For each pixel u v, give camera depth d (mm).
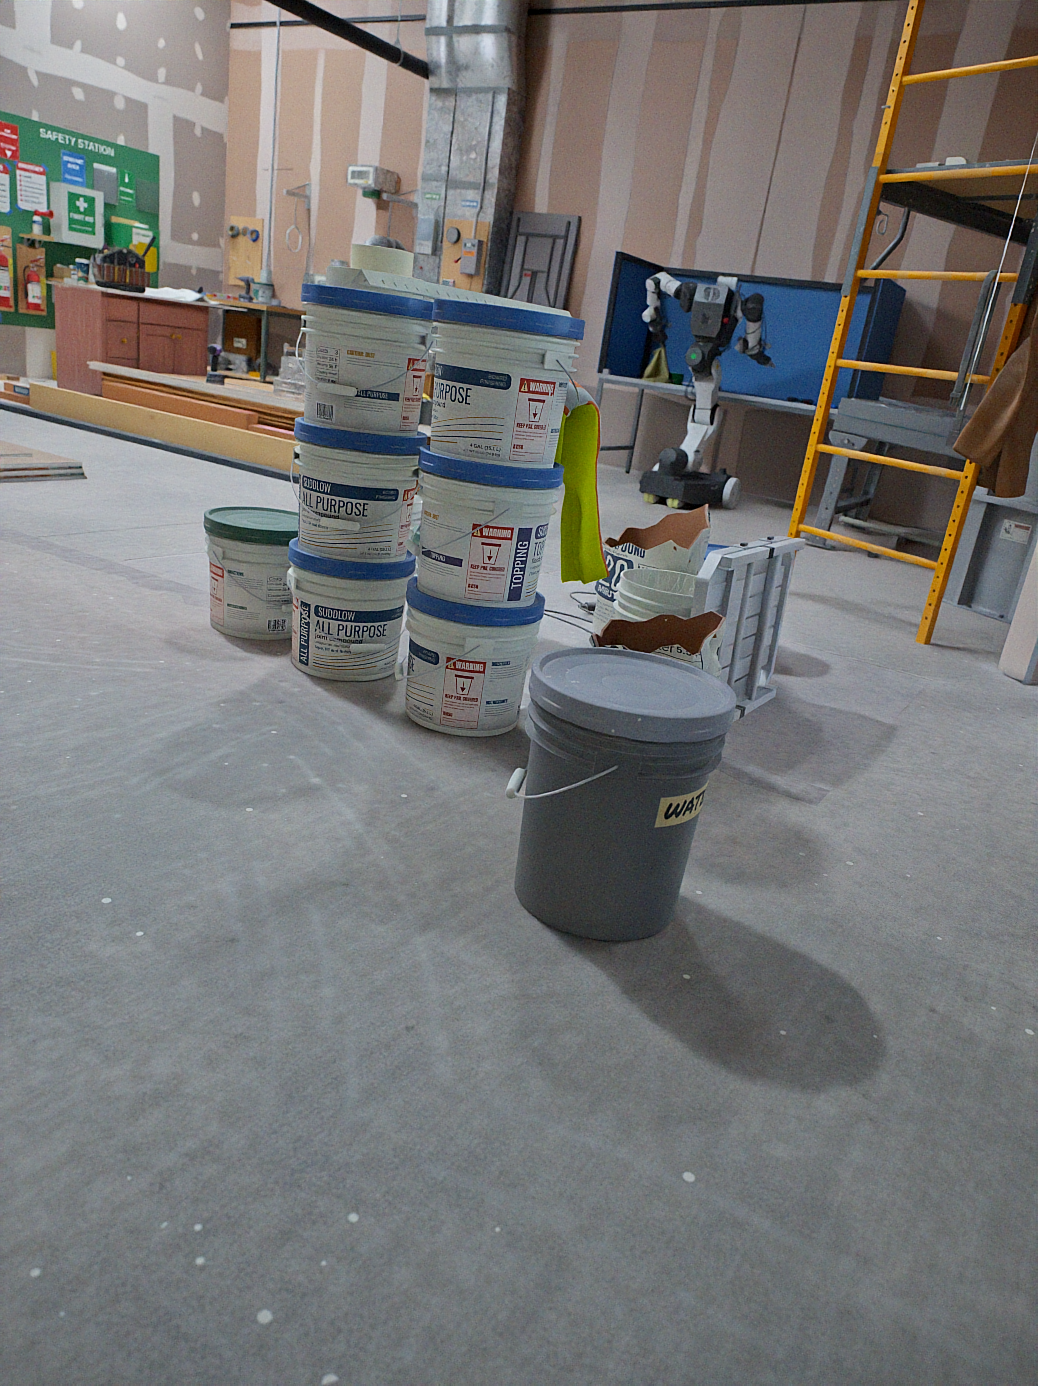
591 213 7628
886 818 2066
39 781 1722
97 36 8056
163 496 4310
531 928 1495
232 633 2617
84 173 8278
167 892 1455
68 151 8112
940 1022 1408
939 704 2907
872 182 3618
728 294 5931
